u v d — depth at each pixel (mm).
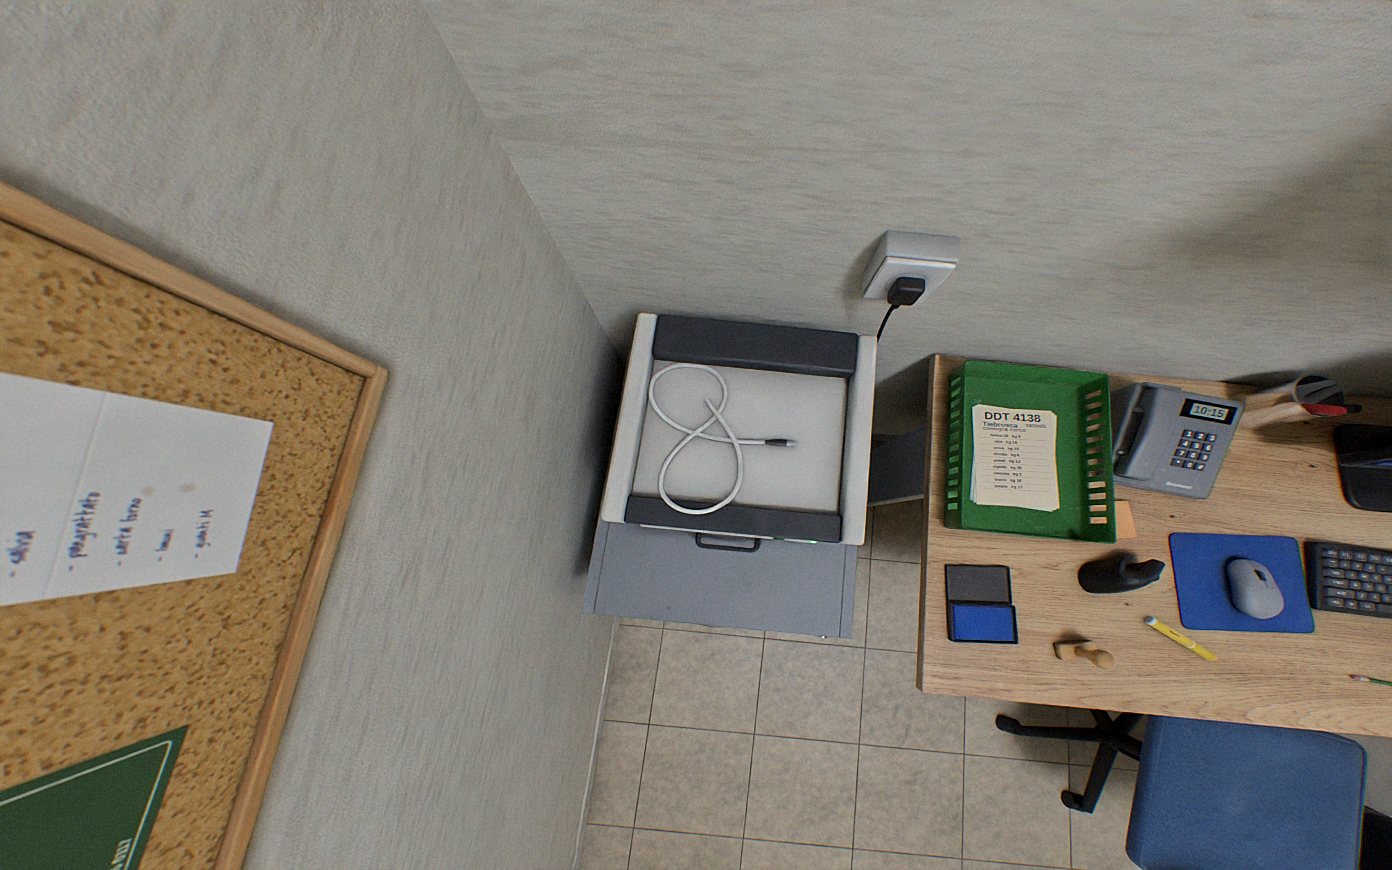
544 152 465
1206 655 727
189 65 208
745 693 1387
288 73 251
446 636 478
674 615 754
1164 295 604
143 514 202
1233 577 750
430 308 388
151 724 217
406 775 441
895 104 379
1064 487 789
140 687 211
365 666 367
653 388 655
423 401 395
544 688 812
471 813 590
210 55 215
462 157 404
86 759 195
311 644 314
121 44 185
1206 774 941
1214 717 723
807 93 377
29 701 176
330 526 296
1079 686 728
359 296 315
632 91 390
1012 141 402
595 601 757
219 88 220
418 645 433
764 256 603
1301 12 293
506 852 732
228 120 226
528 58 370
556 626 833
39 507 171
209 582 234
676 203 520
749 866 1296
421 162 356
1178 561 767
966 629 728
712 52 352
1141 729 1392
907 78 357
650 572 767
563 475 766
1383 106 344
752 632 1423
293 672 283
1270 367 776
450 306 414
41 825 183
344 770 359
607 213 548
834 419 652
